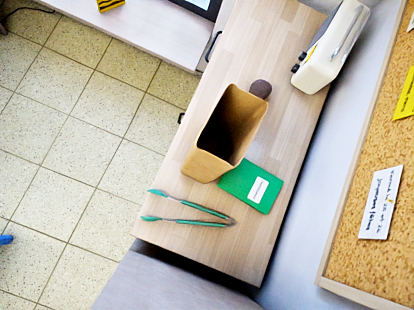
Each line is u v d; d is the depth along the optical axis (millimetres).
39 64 1796
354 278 553
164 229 868
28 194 1664
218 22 1398
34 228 1639
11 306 1561
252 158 945
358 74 923
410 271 451
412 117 591
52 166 1707
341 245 628
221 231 891
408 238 479
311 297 673
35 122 1735
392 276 477
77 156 1736
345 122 868
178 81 1908
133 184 1755
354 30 898
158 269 723
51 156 1716
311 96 1014
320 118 1049
